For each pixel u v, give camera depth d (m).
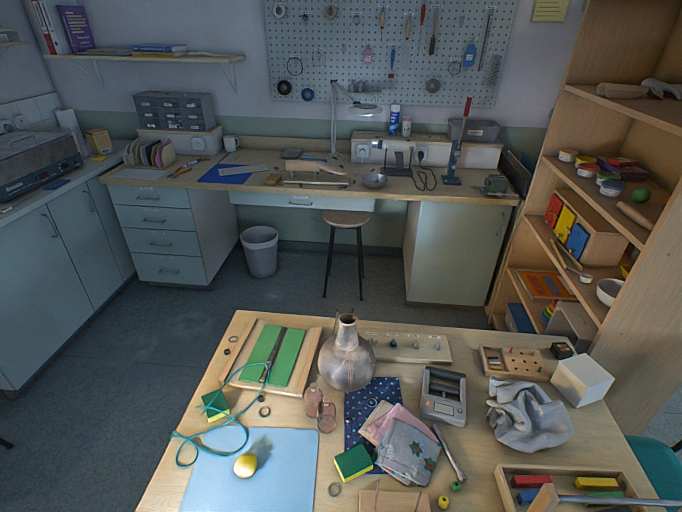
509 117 2.417
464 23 2.151
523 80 2.295
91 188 2.236
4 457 1.656
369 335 1.269
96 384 1.987
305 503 0.846
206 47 2.379
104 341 2.247
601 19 1.500
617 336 1.258
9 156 1.822
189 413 1.035
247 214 3.013
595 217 1.582
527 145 2.500
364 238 3.021
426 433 0.973
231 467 0.911
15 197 1.887
